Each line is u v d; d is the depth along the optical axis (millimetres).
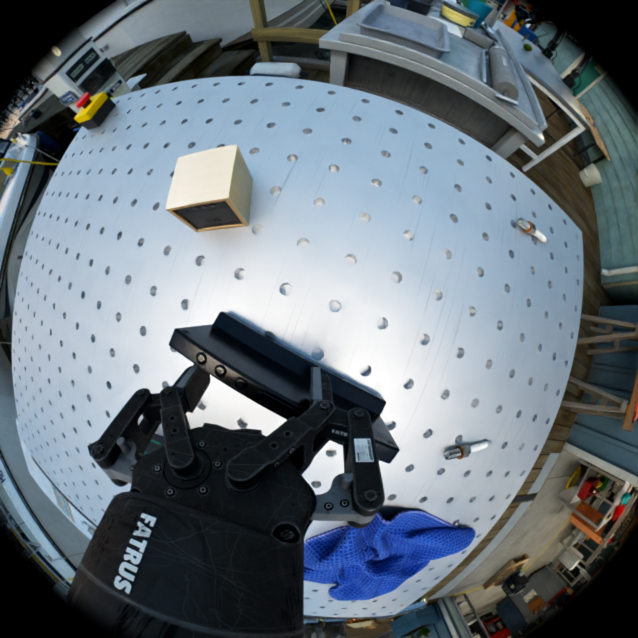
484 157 225
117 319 222
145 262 220
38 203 711
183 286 221
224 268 221
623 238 755
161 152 221
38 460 215
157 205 226
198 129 221
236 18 804
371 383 222
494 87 190
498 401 224
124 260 220
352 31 208
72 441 218
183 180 159
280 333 222
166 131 221
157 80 746
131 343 220
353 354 222
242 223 216
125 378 220
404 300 223
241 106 222
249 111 222
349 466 88
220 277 221
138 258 220
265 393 137
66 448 217
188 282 221
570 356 226
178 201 158
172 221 221
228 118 221
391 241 223
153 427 107
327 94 223
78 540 605
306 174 222
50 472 215
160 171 221
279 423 221
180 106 221
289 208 222
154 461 70
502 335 224
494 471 224
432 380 223
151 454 73
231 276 221
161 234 221
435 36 206
